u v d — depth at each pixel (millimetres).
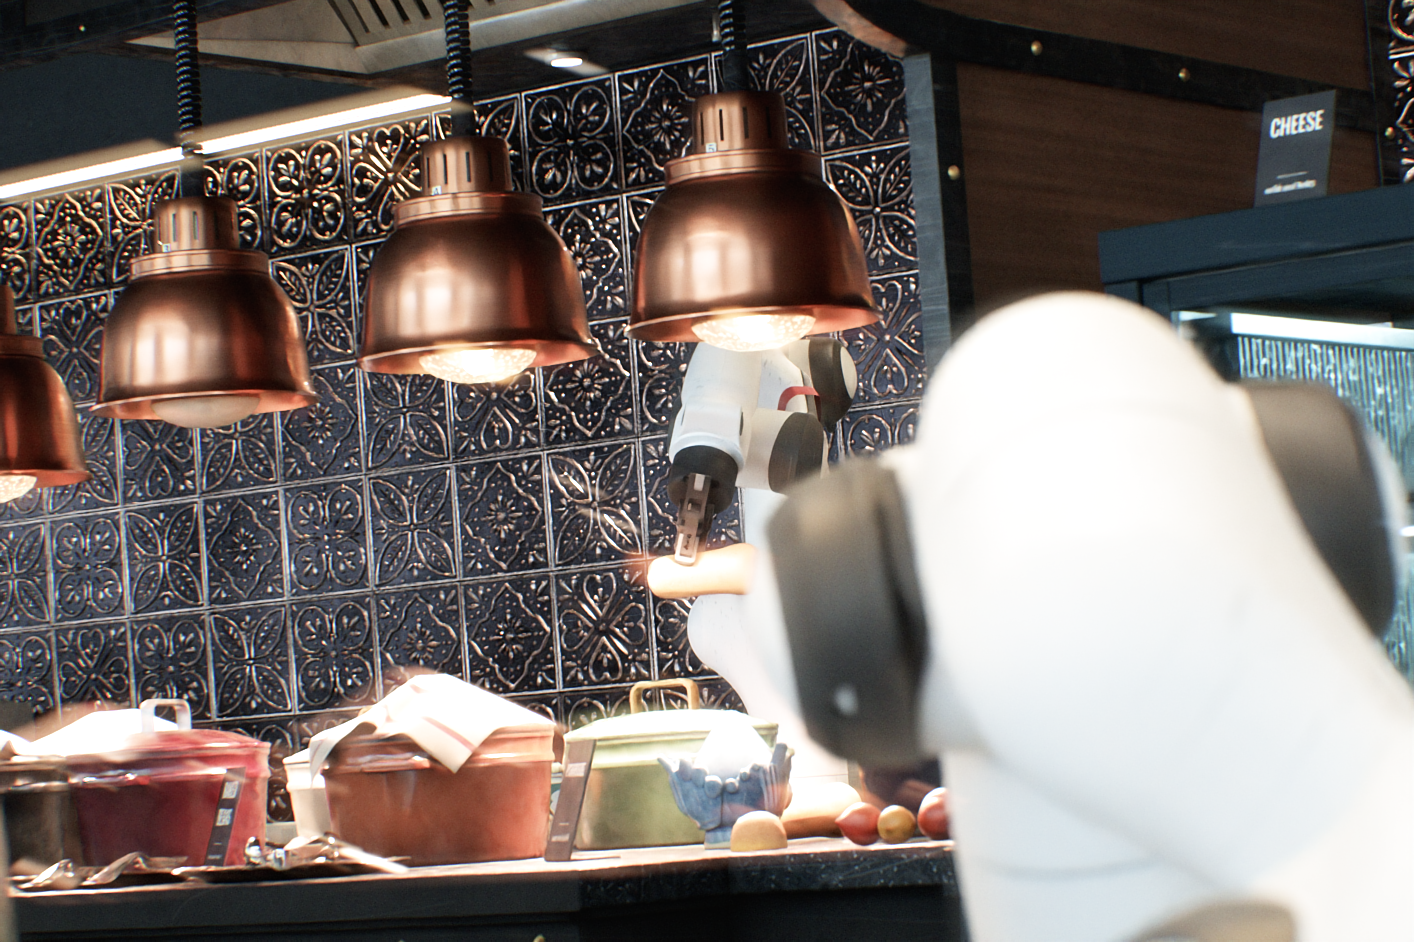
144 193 7709
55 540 7840
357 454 7358
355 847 4099
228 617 7548
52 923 3896
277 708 7467
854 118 6689
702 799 4035
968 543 1193
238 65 6723
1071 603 1156
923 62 3584
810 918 3623
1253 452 1219
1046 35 3729
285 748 7454
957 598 1190
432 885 3595
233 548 7542
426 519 7247
